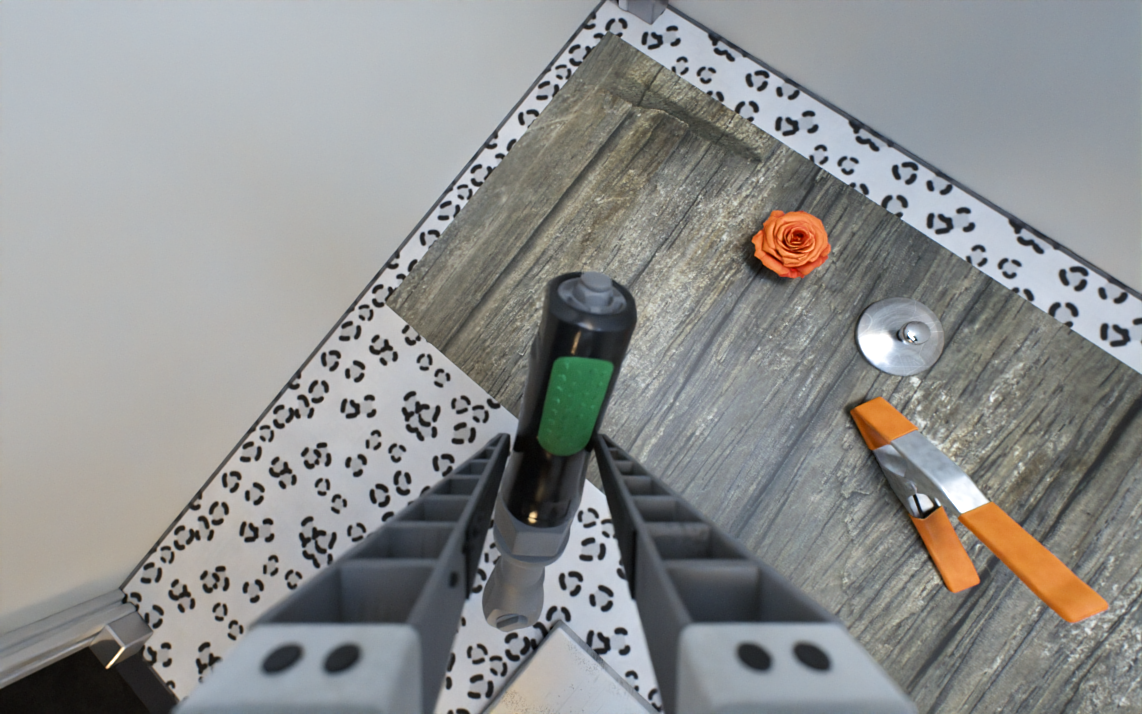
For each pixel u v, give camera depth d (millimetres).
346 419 412
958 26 279
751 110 396
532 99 424
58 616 373
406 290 418
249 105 235
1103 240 327
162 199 231
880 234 370
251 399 397
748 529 358
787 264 344
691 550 92
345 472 407
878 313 356
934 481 291
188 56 201
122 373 278
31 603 345
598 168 407
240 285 306
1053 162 306
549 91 423
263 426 422
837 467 355
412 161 362
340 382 417
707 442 369
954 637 332
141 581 421
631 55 415
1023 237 356
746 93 398
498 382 397
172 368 306
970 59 289
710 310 381
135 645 400
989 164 337
